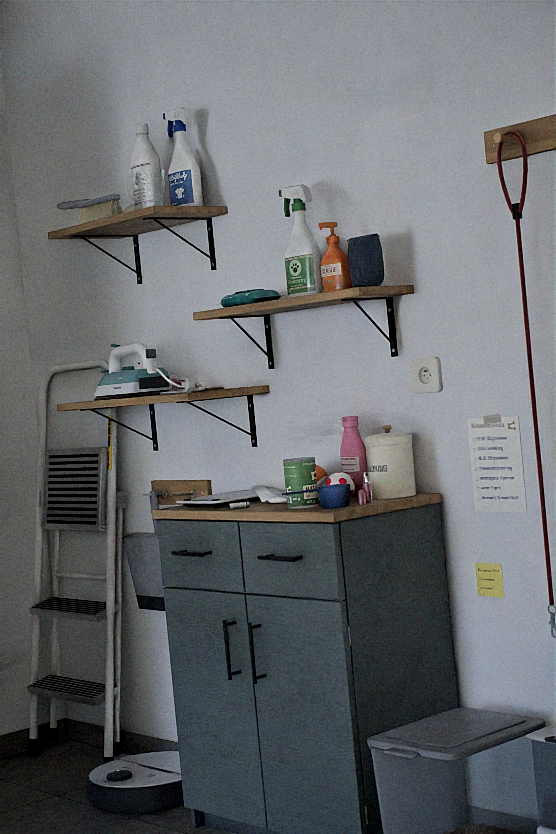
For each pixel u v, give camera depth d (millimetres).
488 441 3190
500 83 3080
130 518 4254
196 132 3865
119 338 4216
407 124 3291
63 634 4589
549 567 3026
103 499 4232
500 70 3076
